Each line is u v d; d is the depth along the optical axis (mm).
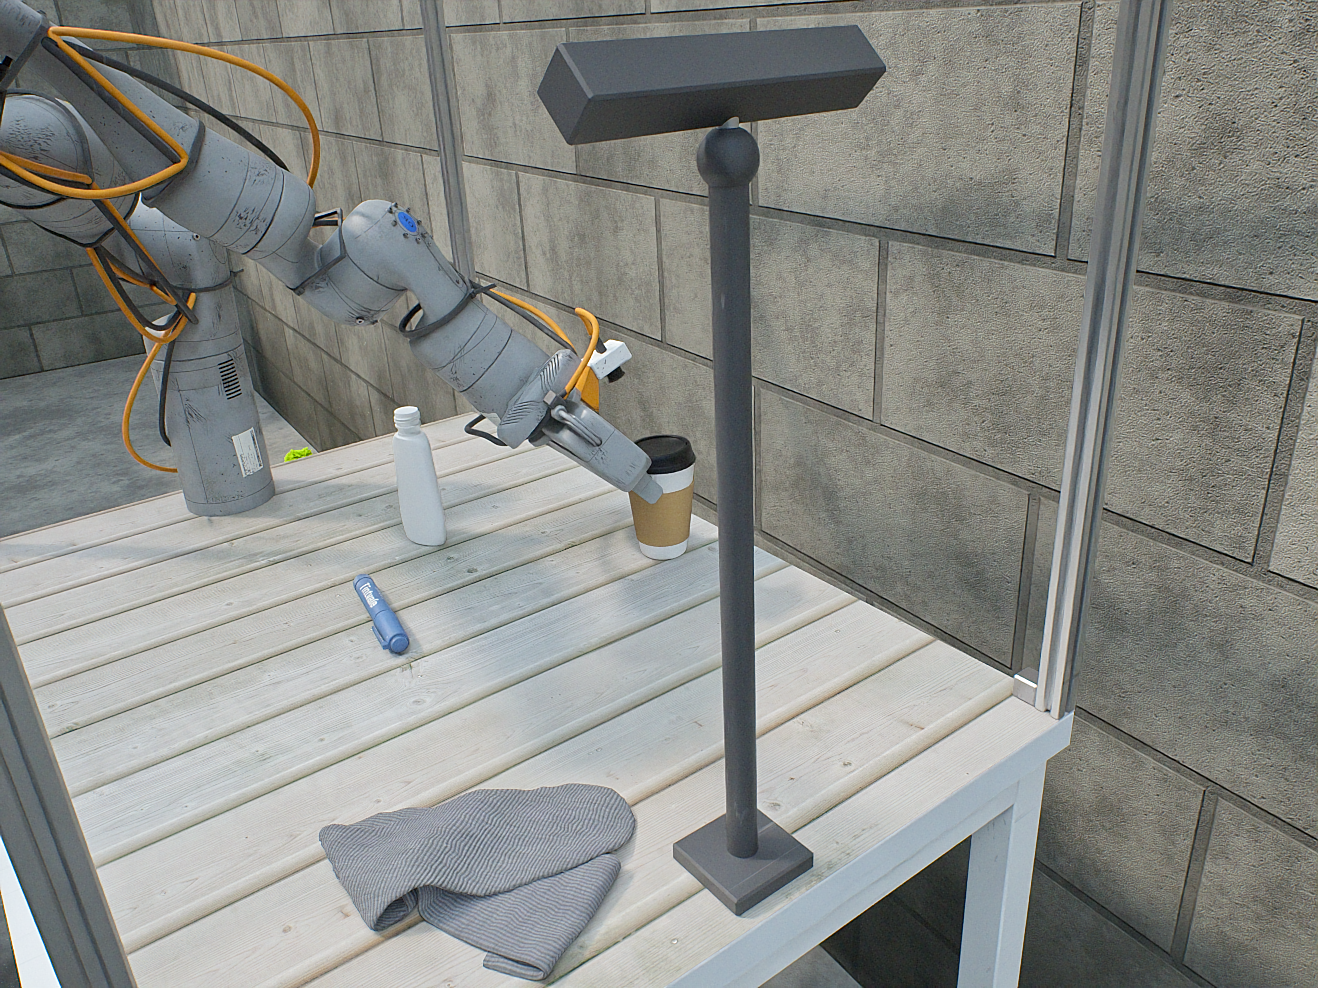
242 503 1105
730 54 424
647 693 774
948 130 917
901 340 1033
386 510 1096
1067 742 740
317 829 657
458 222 1256
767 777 682
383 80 2018
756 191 1160
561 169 1520
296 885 614
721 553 524
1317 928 821
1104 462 650
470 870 605
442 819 634
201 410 1054
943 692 758
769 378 1231
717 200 451
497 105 1638
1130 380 831
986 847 779
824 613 866
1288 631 776
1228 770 850
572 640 846
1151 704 897
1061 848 1033
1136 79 554
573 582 934
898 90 952
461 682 799
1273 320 725
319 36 2267
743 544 518
